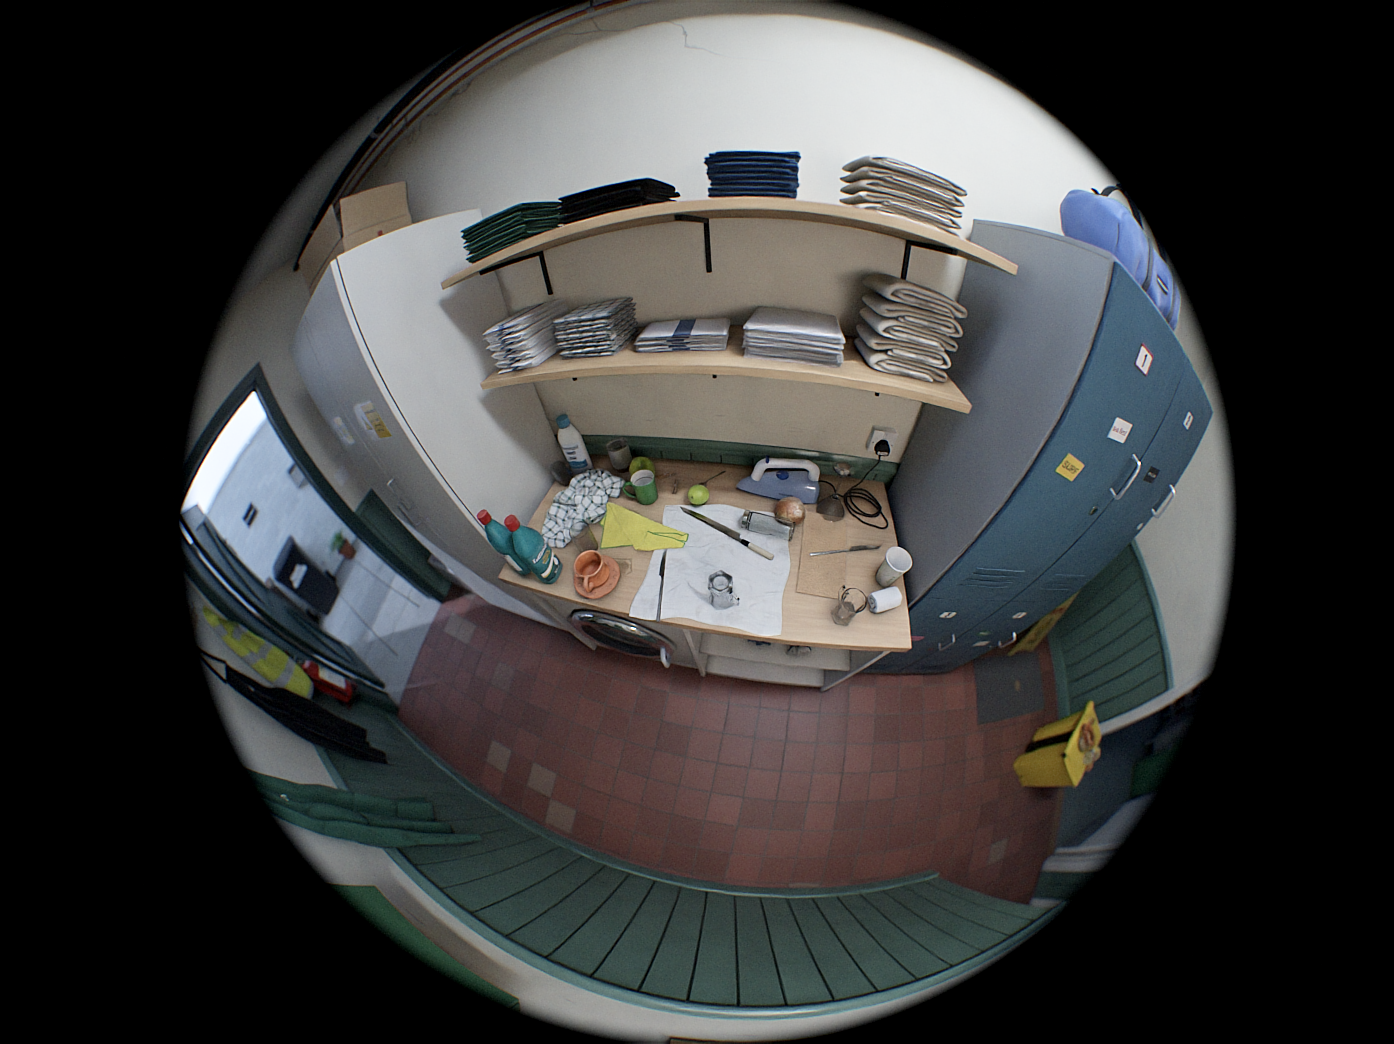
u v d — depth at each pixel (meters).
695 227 0.562
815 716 1.311
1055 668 1.086
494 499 0.892
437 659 1.488
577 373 0.635
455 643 1.577
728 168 0.325
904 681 1.351
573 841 0.886
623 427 1.123
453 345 0.600
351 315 0.267
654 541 0.939
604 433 1.162
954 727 1.116
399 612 1.692
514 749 1.193
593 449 1.241
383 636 1.536
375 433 0.549
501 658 1.539
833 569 0.848
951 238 0.266
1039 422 0.314
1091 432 0.239
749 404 0.955
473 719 1.269
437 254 0.417
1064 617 1.148
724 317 0.750
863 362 0.585
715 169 0.322
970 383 0.522
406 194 0.264
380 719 0.951
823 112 0.250
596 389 1.006
